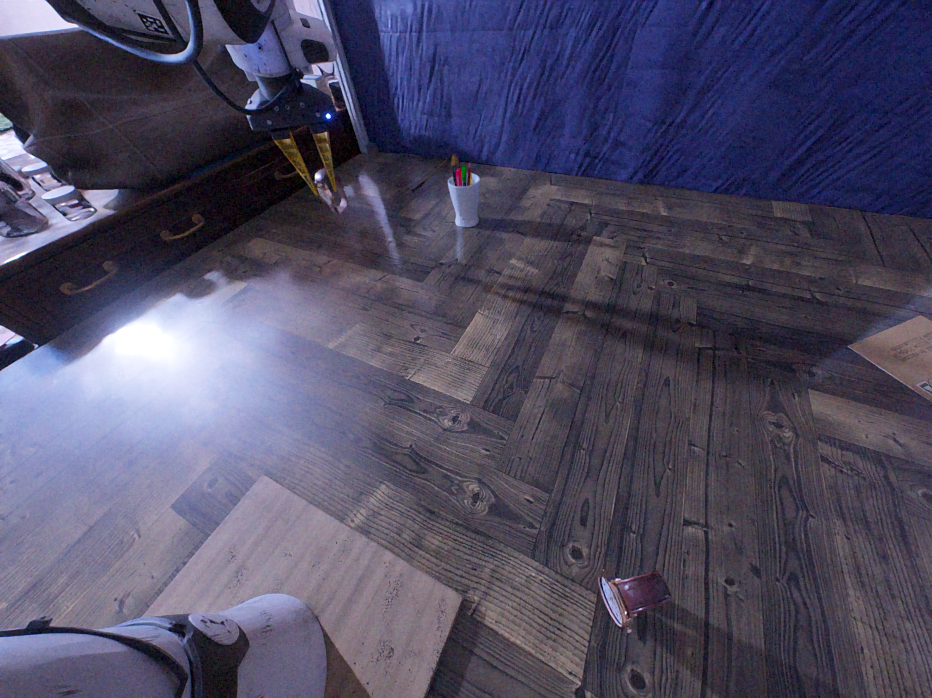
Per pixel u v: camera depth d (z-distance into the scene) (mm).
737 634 287
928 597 295
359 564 331
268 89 423
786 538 330
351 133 1172
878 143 615
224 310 621
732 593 305
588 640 291
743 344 489
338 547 342
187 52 217
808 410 416
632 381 461
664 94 693
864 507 343
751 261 611
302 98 448
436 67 850
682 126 722
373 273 666
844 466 370
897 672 267
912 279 553
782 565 316
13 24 2269
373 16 828
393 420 446
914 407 409
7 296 601
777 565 317
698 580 313
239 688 208
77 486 415
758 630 288
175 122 741
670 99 696
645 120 739
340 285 647
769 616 293
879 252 604
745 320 519
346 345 542
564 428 422
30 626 155
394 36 838
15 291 608
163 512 387
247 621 253
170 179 758
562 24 685
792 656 276
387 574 324
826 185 690
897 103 572
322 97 466
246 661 222
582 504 363
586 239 693
